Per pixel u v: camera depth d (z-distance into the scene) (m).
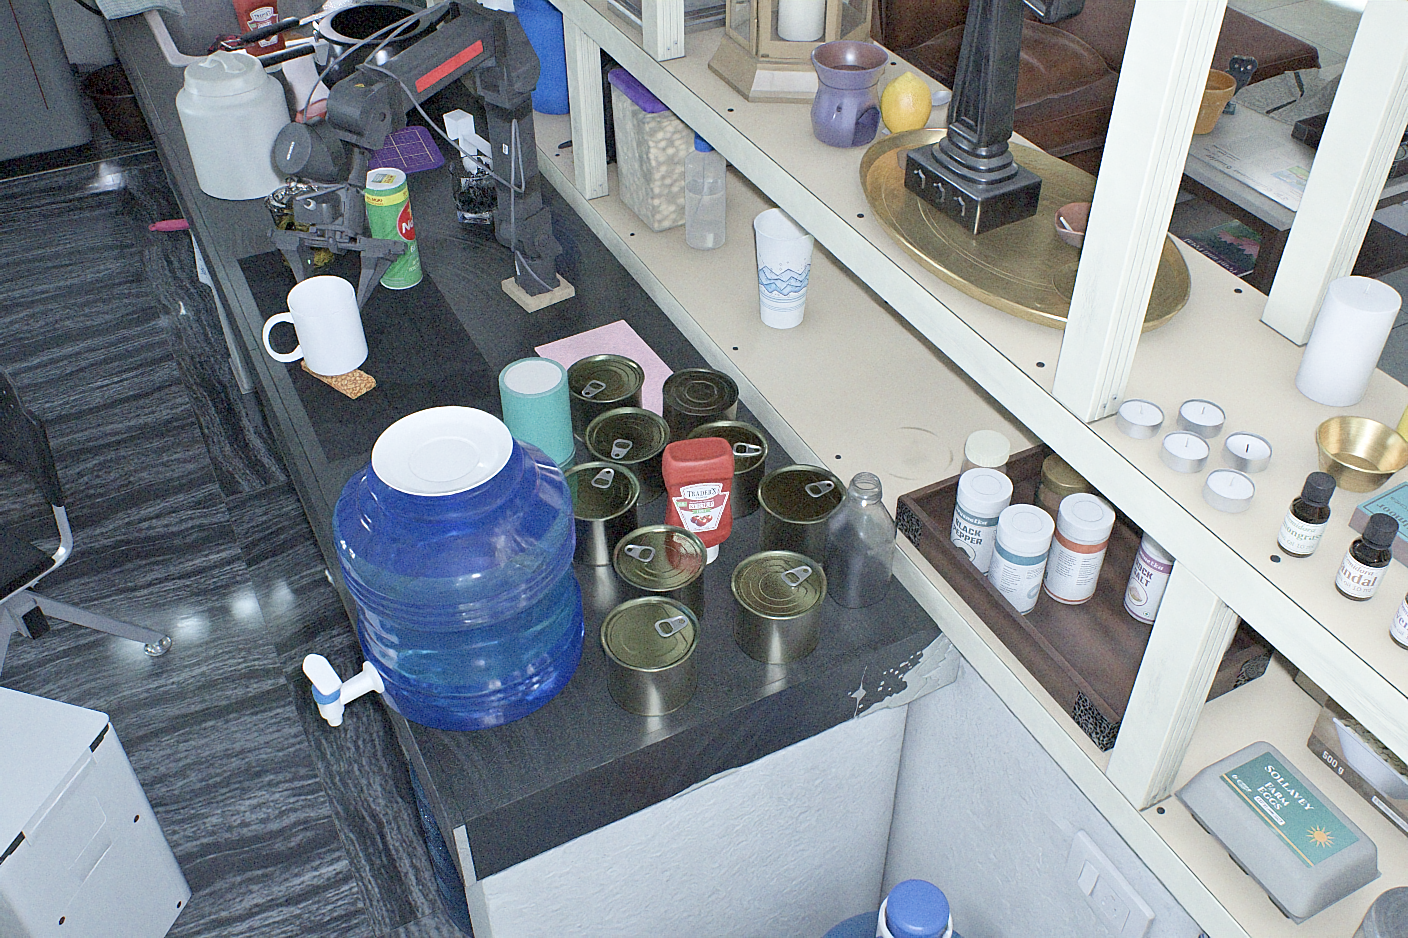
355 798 2.292
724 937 1.863
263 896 2.145
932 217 1.416
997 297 1.265
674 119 1.978
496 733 1.386
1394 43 1.054
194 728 2.408
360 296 1.619
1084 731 1.325
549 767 1.353
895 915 1.493
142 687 2.482
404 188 1.959
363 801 2.287
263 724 2.416
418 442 1.306
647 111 1.945
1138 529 1.488
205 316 3.447
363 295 1.618
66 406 3.148
